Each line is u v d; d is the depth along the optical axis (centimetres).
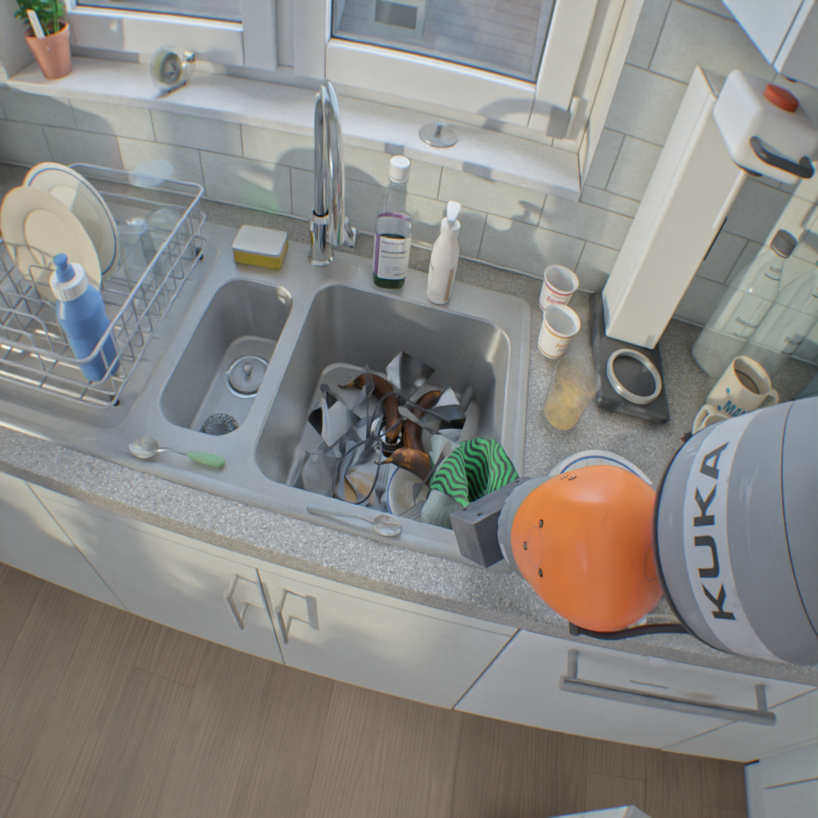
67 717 129.7
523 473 81.3
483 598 70.0
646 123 81.1
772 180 81.6
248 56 96.3
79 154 106.4
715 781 138.9
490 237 103.1
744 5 51.6
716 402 90.2
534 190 93.3
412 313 100.3
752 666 68.7
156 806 122.1
